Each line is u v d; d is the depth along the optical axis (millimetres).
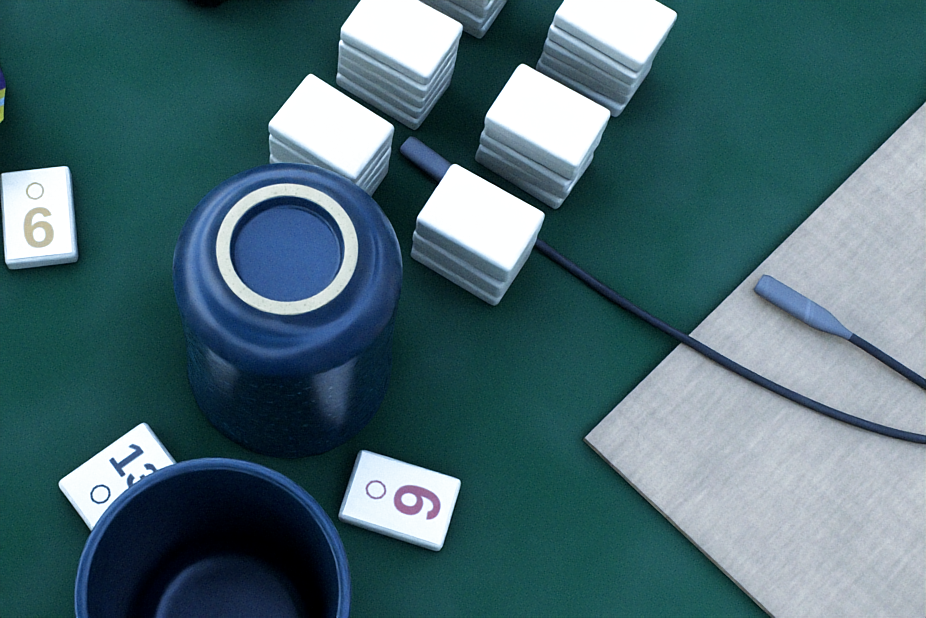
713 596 465
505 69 526
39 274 498
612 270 501
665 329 488
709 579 467
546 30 531
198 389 462
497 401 485
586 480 477
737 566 464
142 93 521
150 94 521
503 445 480
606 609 463
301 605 451
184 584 453
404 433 481
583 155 471
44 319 493
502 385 487
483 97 522
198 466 368
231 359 392
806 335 490
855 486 473
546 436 481
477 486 476
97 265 499
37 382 485
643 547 470
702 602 464
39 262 493
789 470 475
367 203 401
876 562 465
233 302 385
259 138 516
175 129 516
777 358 487
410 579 466
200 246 394
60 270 499
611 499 475
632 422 480
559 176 486
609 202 509
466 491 475
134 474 467
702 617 463
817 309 486
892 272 498
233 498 395
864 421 477
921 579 464
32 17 530
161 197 508
